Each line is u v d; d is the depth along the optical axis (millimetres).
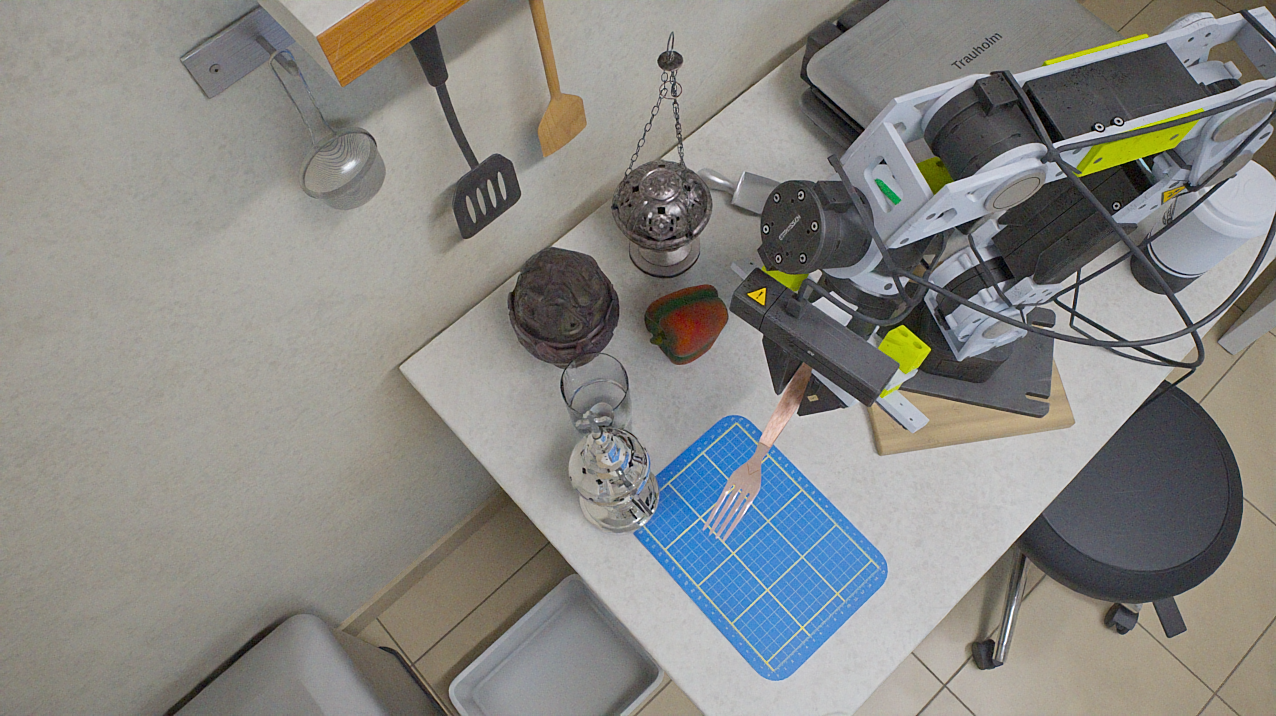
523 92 891
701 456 976
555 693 1594
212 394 876
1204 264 959
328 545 1310
